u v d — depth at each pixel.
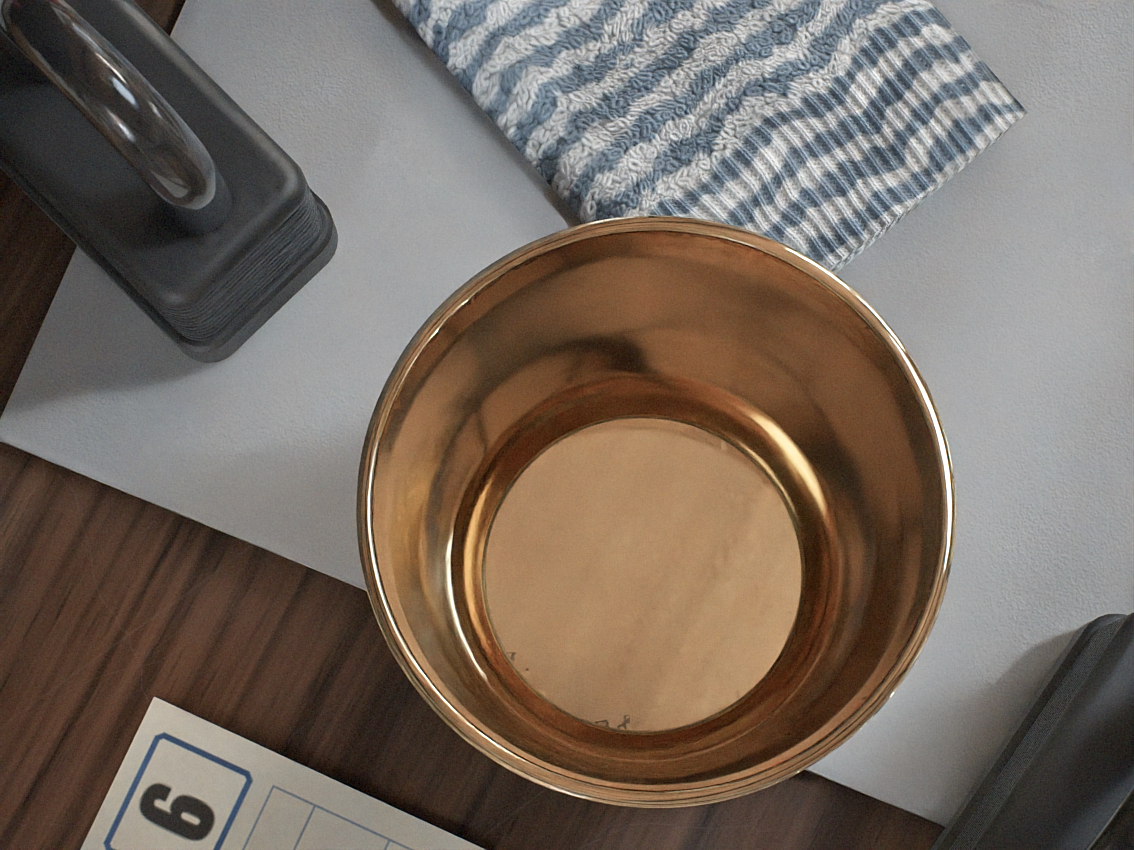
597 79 0.538
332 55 0.547
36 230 0.548
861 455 0.489
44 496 0.541
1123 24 0.548
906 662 0.431
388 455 0.444
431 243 0.543
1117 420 0.538
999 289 0.541
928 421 0.436
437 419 0.476
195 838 0.532
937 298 0.541
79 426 0.539
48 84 0.495
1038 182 0.544
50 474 0.542
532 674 0.527
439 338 0.441
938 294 0.541
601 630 0.528
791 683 0.521
